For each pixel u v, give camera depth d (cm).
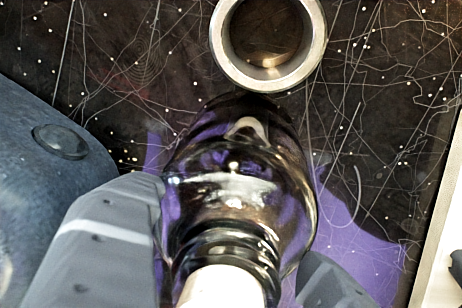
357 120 15.2
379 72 14.6
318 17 11.4
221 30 11.7
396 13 13.8
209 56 14.8
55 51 15.1
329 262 8.5
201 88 15.2
